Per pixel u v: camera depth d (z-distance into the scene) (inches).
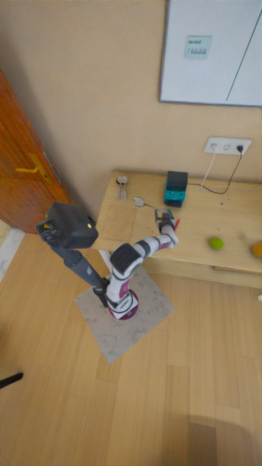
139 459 45.22
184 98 30.42
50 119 38.01
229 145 36.96
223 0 20.98
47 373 54.04
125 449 46.11
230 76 26.95
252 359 54.51
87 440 47.05
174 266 52.74
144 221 39.44
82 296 37.69
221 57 25.27
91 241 13.51
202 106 31.46
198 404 49.91
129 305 28.85
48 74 30.73
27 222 66.98
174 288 65.10
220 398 50.41
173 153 40.76
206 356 55.14
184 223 38.96
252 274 51.08
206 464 44.56
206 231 37.88
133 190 43.81
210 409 49.36
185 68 26.93
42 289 66.03
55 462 45.31
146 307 36.36
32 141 33.45
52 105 35.32
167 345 56.75
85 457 45.60
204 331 58.36
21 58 29.31
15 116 29.48
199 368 53.76
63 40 26.57
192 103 30.78
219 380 52.31
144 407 49.88
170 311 35.90
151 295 37.46
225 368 53.61
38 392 51.96
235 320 59.68
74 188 57.92
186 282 66.02
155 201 42.03
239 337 57.33
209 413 48.98
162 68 27.24
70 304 63.30
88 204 65.05
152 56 26.63
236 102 29.78
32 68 30.31
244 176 43.41
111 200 42.48
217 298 63.11
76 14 24.05
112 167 47.37
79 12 23.85
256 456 45.00
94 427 48.20
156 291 37.82
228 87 28.17
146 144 39.78
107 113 35.06
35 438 47.46
